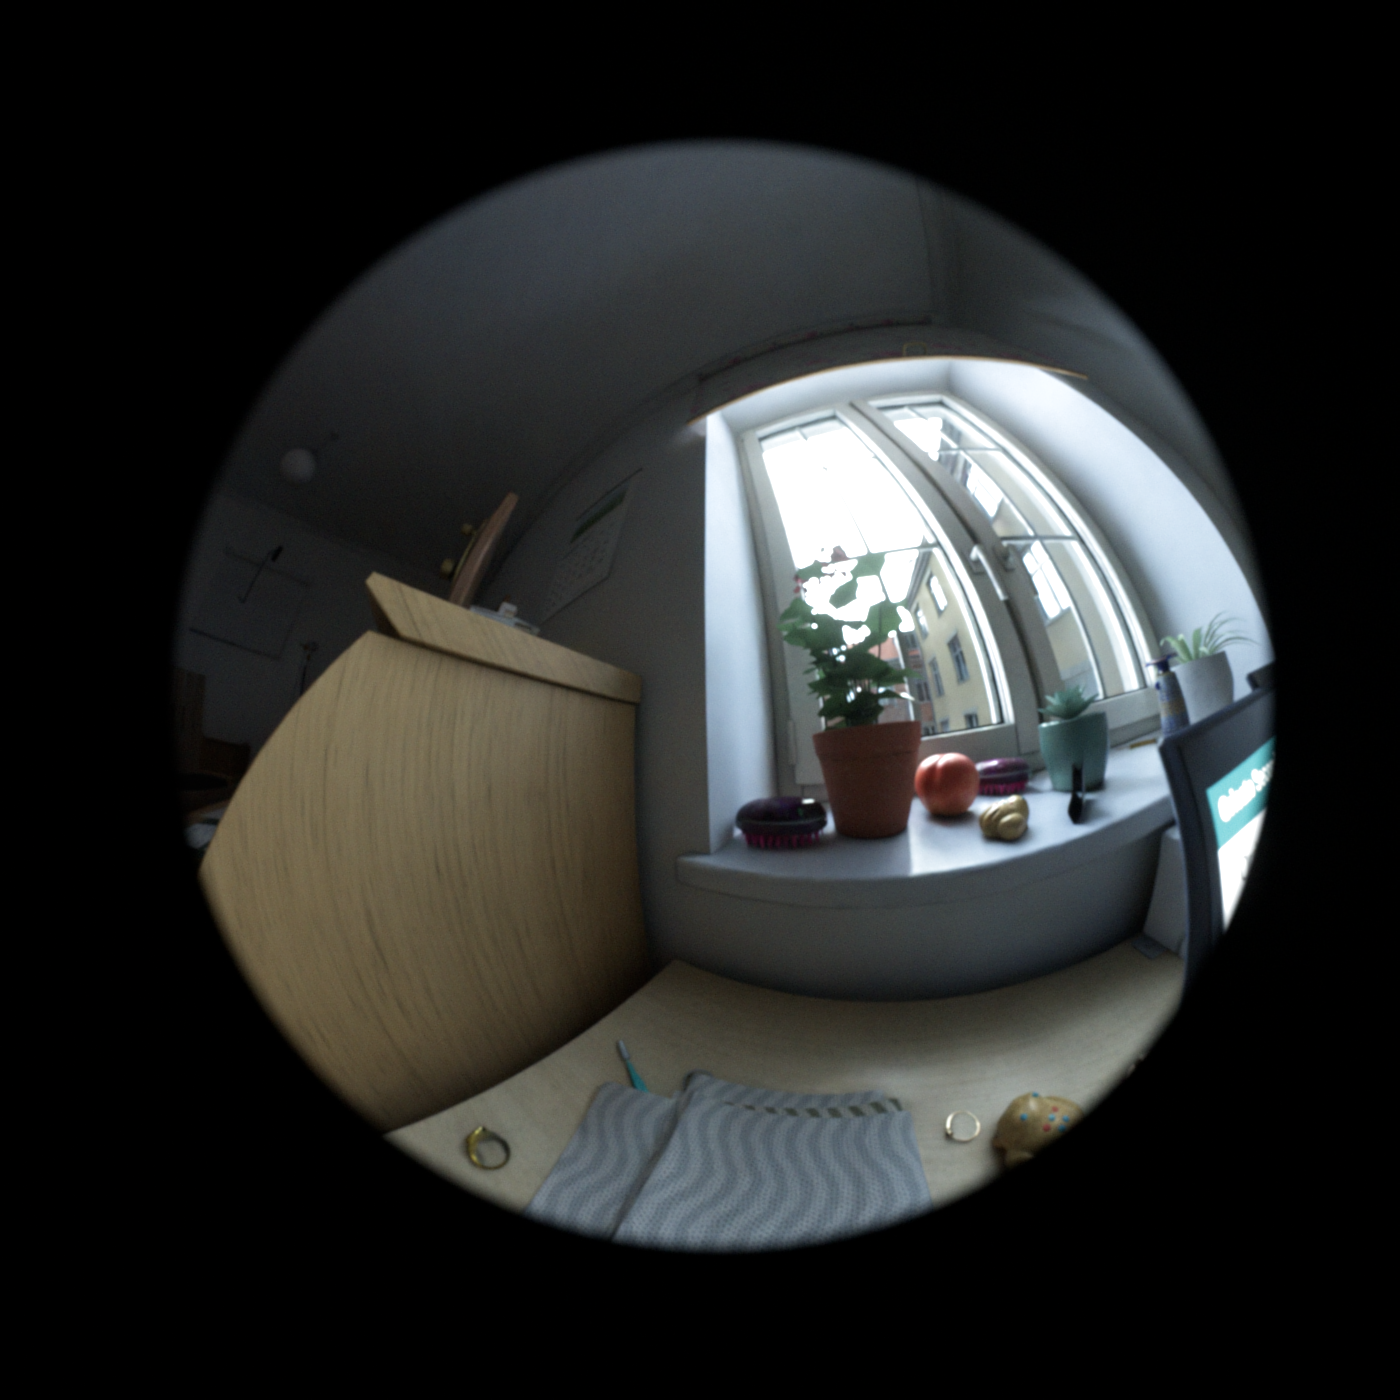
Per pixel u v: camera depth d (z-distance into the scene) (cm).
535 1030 5.9
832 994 12.2
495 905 9.4
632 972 16.5
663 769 26.1
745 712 35.2
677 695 27.2
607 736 22.6
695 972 15.8
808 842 22.7
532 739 15.7
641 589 34.9
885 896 12.2
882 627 25.9
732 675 32.7
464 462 69.0
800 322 33.5
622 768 23.7
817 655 32.0
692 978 15.0
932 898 10.5
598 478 71.9
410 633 7.6
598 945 15.0
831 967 13.5
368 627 89.0
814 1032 7.7
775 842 23.9
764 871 17.2
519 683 15.2
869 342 21.6
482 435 59.9
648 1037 7.7
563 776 17.6
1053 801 11.3
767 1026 9.0
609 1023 8.4
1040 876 6.3
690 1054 6.6
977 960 7.4
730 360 52.0
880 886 12.6
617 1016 9.3
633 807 23.9
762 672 46.5
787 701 48.5
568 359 41.5
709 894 20.6
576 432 82.9
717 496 39.4
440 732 9.5
